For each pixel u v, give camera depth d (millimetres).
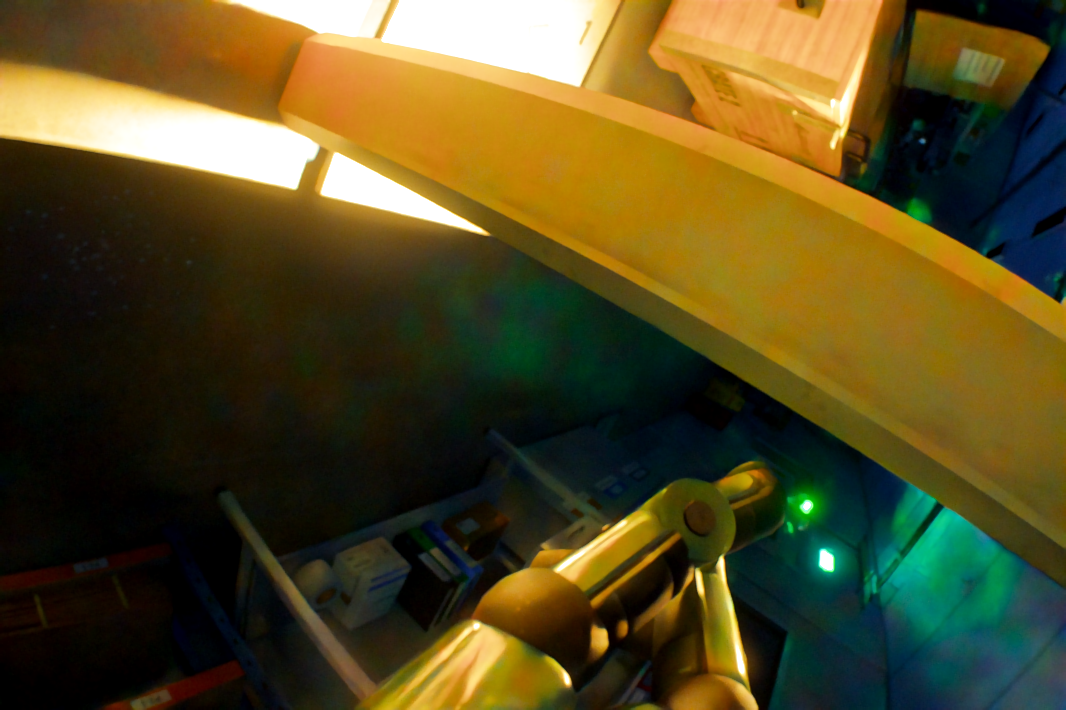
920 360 127
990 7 6092
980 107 3495
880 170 5593
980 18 6582
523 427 2939
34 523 913
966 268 121
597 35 529
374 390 1771
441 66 228
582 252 187
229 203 1032
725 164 158
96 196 783
